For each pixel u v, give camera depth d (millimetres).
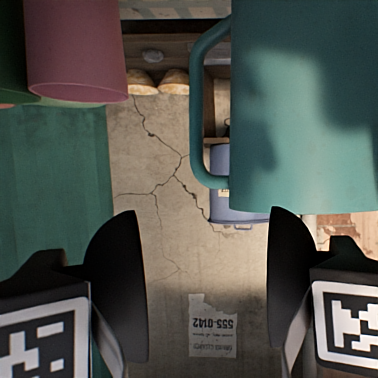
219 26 283
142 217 1659
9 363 53
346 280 65
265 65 221
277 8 215
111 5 282
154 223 1662
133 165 1626
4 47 276
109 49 280
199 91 300
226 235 1668
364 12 224
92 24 268
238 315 1722
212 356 1749
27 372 55
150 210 1654
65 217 1724
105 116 1663
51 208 1733
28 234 1746
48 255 77
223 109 1590
